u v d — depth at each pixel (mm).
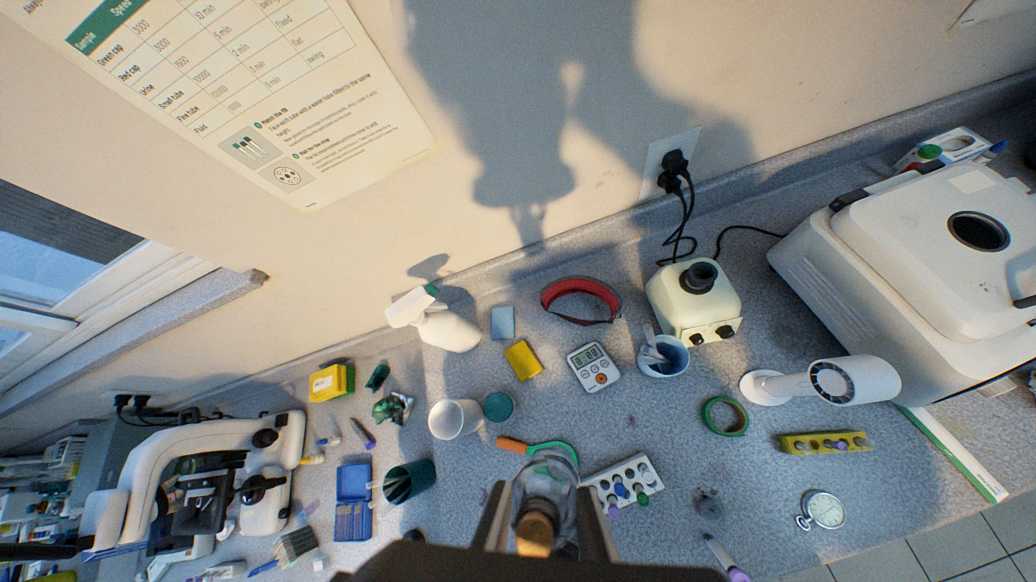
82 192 239
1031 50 362
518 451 468
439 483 491
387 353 788
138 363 556
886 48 322
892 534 306
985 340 256
